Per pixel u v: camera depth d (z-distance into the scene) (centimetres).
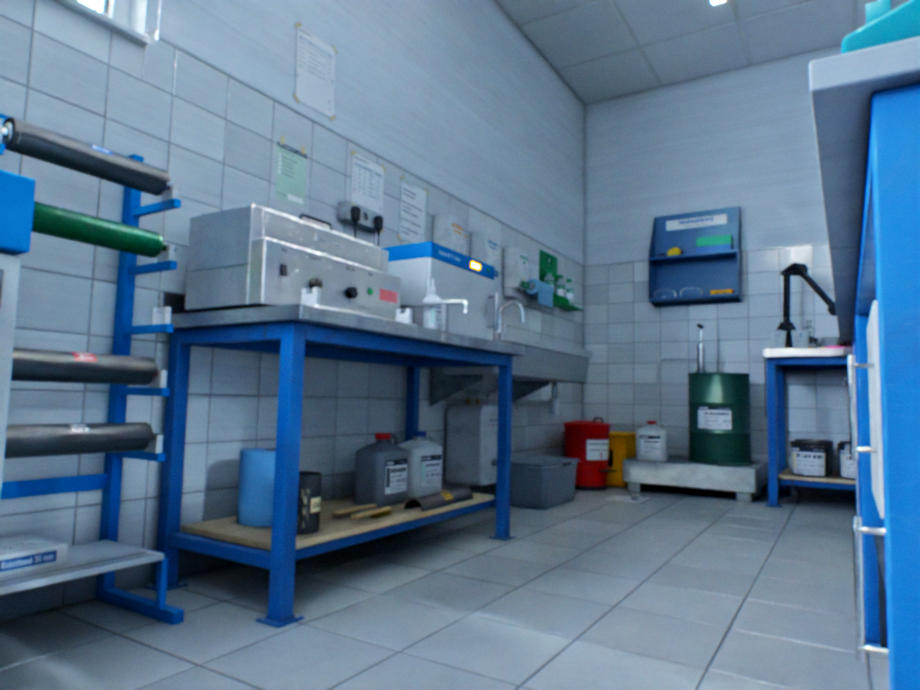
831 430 403.9
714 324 446.8
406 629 154.7
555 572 209.9
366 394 271.6
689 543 259.4
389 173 289.4
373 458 227.7
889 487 52.8
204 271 184.9
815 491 405.3
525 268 383.0
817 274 415.6
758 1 376.7
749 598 186.2
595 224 500.4
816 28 402.0
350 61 268.3
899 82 54.4
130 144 184.0
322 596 178.7
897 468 52.6
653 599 183.2
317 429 246.0
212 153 208.0
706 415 398.7
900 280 53.6
